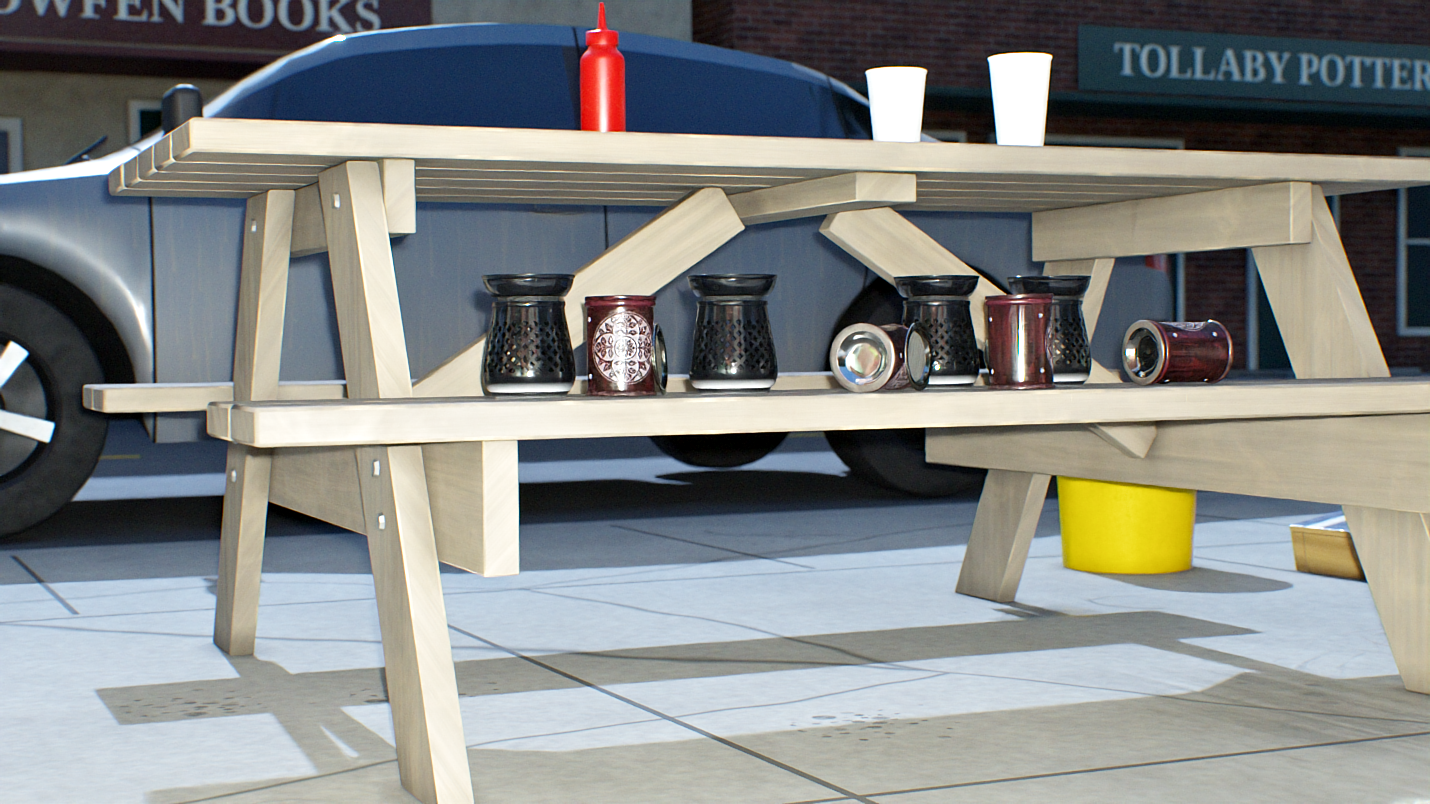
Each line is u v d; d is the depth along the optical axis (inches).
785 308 239.26
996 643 129.86
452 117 227.29
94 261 207.27
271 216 114.63
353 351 95.90
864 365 92.63
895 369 91.96
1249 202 120.12
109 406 122.33
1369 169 117.97
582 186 114.65
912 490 248.34
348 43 227.10
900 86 124.99
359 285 94.52
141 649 131.42
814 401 87.45
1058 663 121.65
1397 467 109.22
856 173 106.69
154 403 123.36
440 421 80.97
